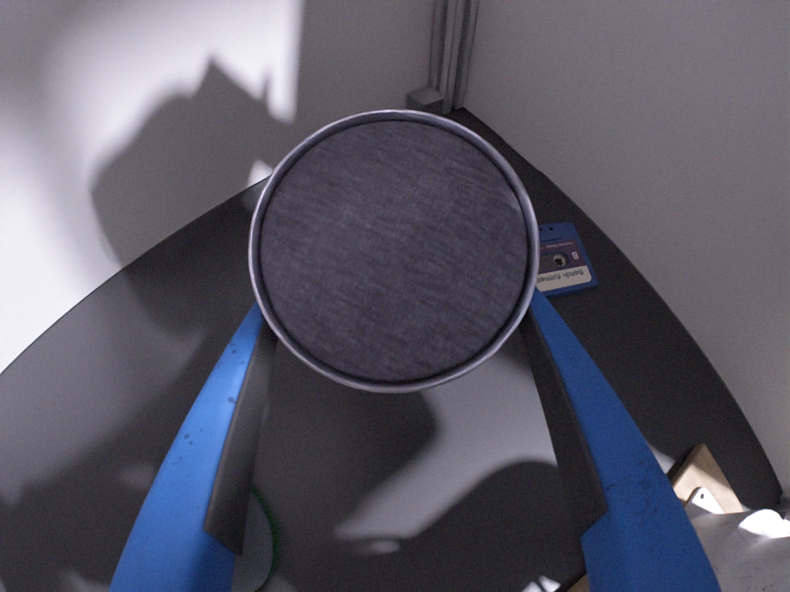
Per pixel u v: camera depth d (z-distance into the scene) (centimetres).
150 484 24.7
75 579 19.7
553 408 8.8
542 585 21.9
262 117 31.2
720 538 15.2
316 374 29.0
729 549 14.2
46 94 16.2
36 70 14.2
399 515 24.6
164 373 28.7
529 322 10.6
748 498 22.5
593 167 31.4
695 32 15.4
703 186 22.2
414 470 26.0
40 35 12.6
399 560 23.2
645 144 25.1
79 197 24.2
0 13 8.6
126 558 5.1
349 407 28.0
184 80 23.6
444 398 28.3
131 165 25.9
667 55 18.6
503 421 27.5
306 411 27.8
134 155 25.5
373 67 33.8
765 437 23.9
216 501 6.6
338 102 35.1
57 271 27.0
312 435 27.1
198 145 29.1
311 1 24.4
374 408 28.0
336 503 25.0
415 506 24.9
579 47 24.7
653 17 17.5
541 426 27.2
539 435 26.9
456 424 27.4
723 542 14.6
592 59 24.4
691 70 17.7
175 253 33.6
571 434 7.7
